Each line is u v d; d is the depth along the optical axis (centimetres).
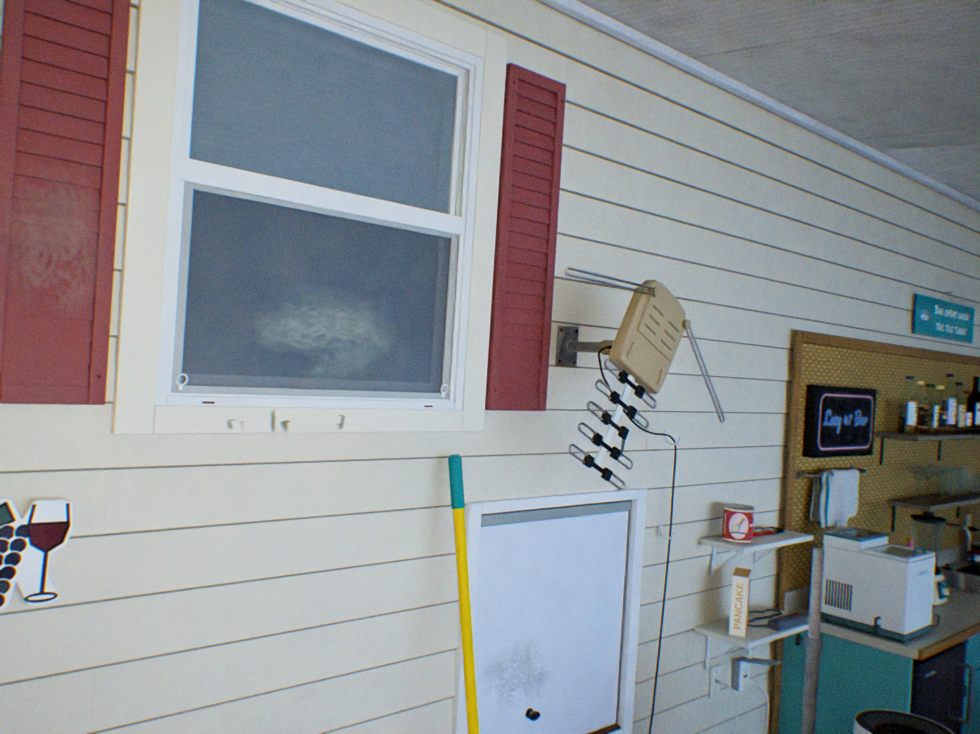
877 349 389.9
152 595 174.4
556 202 245.0
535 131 239.3
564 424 255.6
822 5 227.5
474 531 229.9
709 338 304.1
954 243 455.9
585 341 260.3
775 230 332.4
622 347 222.9
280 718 194.9
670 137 284.0
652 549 287.1
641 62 273.1
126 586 170.1
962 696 336.1
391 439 212.6
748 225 319.0
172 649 176.8
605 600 272.3
